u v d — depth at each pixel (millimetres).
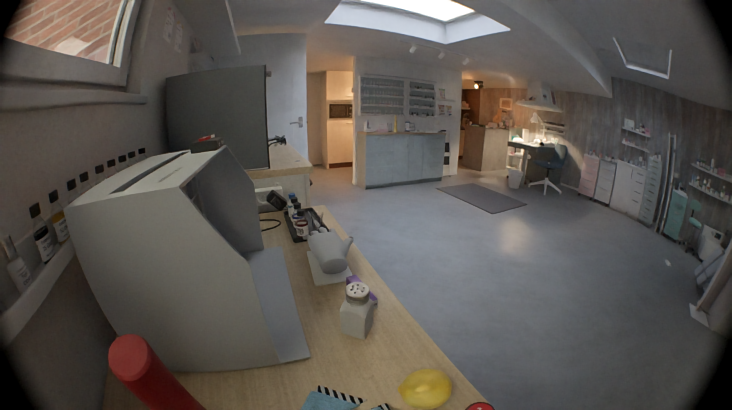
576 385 627
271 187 909
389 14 2167
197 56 1050
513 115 5215
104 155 348
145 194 186
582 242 2005
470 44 2389
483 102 6029
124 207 177
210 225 225
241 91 786
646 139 2083
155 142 679
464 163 5570
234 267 248
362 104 3570
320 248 548
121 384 155
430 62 3625
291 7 1548
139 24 414
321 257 517
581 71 2117
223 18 934
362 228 2511
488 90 5772
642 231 1953
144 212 190
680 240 1166
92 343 160
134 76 485
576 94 3498
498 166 5327
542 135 4427
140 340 114
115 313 187
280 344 352
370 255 2028
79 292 182
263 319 283
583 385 598
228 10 868
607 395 414
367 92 3575
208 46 1322
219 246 235
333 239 590
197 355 257
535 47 1931
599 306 1104
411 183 4087
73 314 136
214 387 251
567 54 1762
